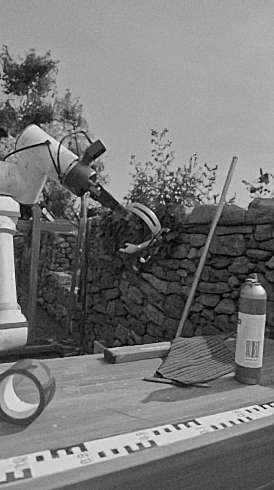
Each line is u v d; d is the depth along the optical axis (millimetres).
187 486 403
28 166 794
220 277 1817
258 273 1609
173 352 972
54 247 5164
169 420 634
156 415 650
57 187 16823
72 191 791
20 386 735
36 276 3493
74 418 619
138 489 370
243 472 448
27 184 824
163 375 830
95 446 468
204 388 788
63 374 817
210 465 419
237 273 1752
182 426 541
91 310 3478
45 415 622
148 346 1004
